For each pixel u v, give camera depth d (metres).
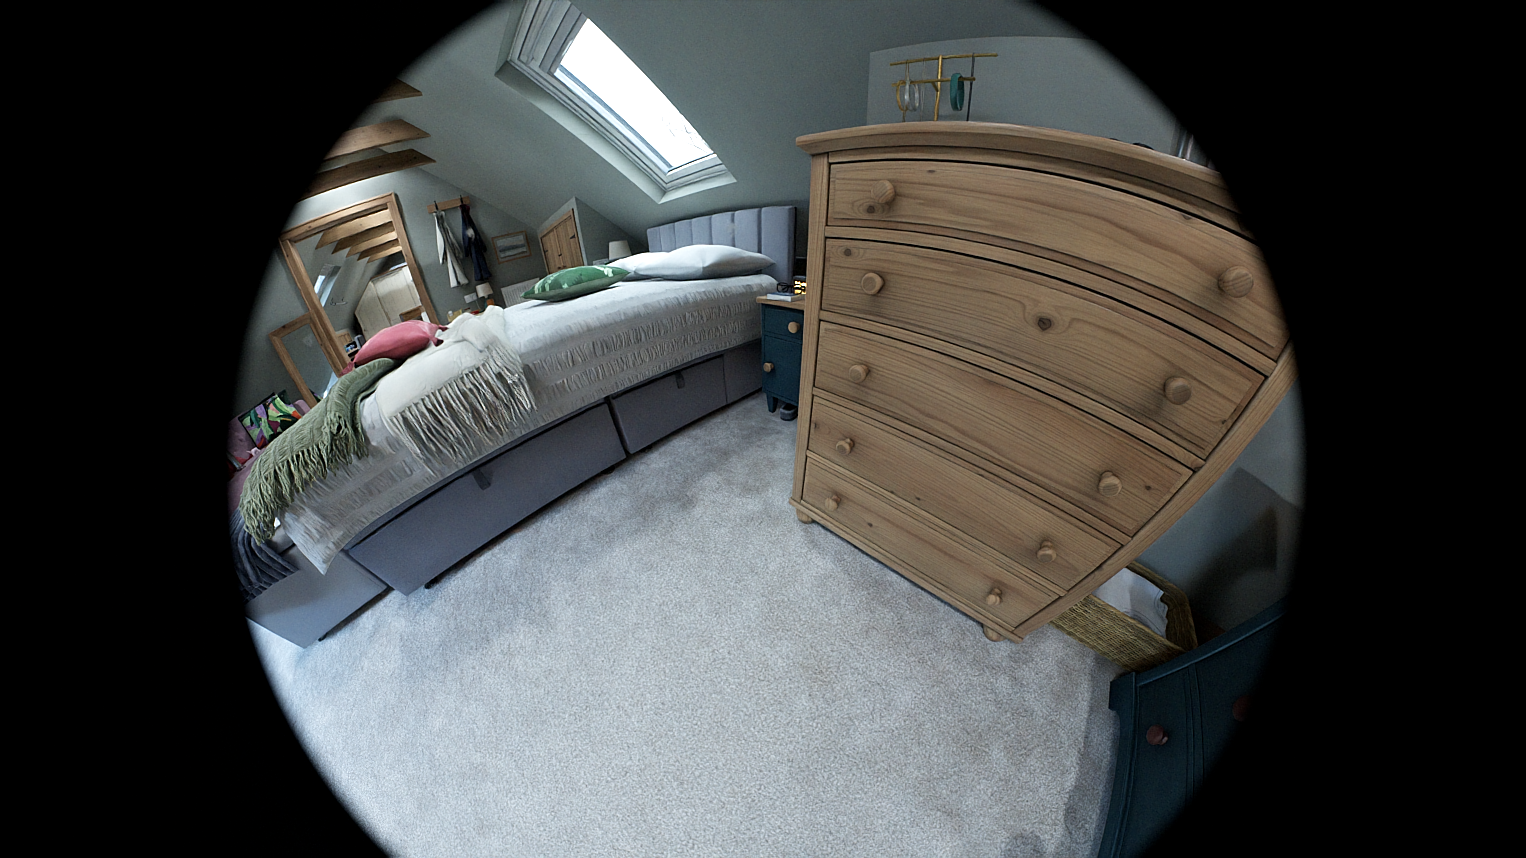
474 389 0.548
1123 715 0.346
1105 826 0.196
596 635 0.645
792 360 1.177
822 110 0.606
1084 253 0.205
